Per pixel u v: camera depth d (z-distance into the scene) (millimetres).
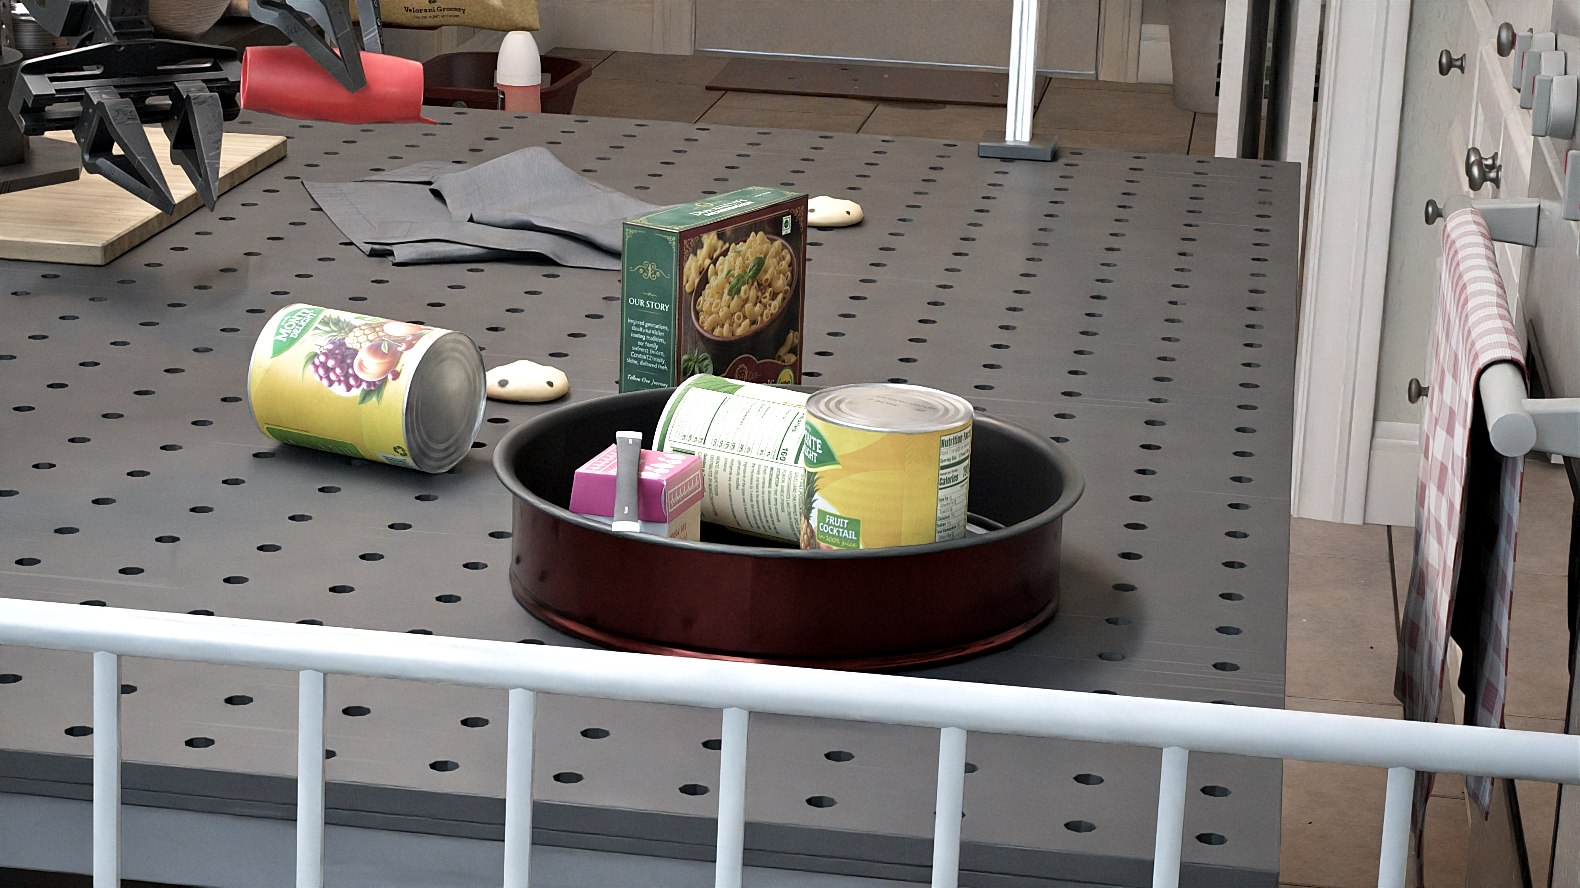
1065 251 2268
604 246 2174
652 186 2434
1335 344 3995
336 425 1683
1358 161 3929
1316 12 4198
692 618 1416
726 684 437
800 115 6658
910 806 1281
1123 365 1966
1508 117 2966
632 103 6722
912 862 1255
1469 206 2248
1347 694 3452
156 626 448
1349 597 3767
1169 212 2410
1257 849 1252
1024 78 2589
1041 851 1245
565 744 1332
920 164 2555
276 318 1711
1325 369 4009
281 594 1501
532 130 2635
